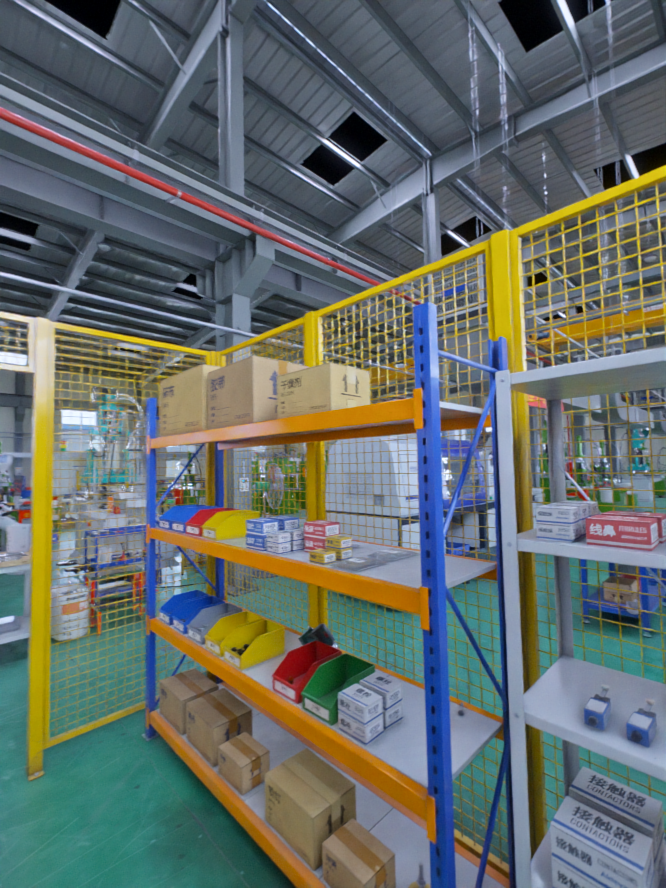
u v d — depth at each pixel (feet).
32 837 5.829
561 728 3.128
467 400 99.971
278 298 50.423
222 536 6.562
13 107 11.952
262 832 5.277
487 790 6.504
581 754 7.261
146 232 17.206
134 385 73.121
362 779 6.134
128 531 15.899
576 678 3.815
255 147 28.693
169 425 7.872
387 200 33.511
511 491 3.422
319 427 4.660
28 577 13.024
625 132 27.960
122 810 6.261
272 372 6.100
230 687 8.779
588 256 45.799
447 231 40.190
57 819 6.122
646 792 6.404
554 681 3.770
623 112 26.301
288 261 19.000
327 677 5.260
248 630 6.574
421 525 3.654
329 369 4.777
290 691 5.134
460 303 19.200
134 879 5.202
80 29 21.183
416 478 15.516
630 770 6.864
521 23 21.041
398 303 24.207
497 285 4.953
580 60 22.041
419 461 3.683
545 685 3.706
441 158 30.010
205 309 50.540
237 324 17.592
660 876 3.271
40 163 12.658
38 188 14.628
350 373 5.014
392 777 3.843
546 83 24.495
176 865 5.375
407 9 20.704
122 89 24.261
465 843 5.139
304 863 4.855
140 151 14.330
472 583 17.718
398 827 5.307
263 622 6.774
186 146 28.454
